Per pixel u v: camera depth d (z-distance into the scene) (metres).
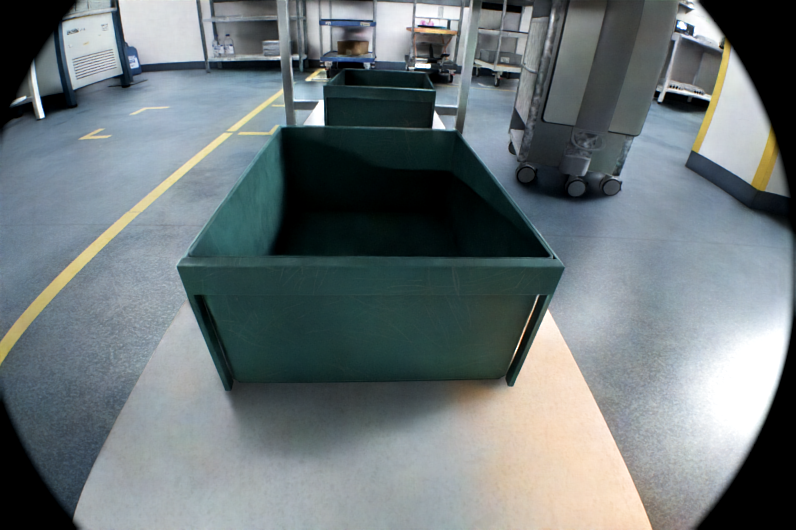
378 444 0.322
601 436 0.331
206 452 0.304
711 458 0.498
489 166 1.551
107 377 0.590
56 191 1.215
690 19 3.726
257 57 3.736
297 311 0.303
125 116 2.161
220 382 0.367
